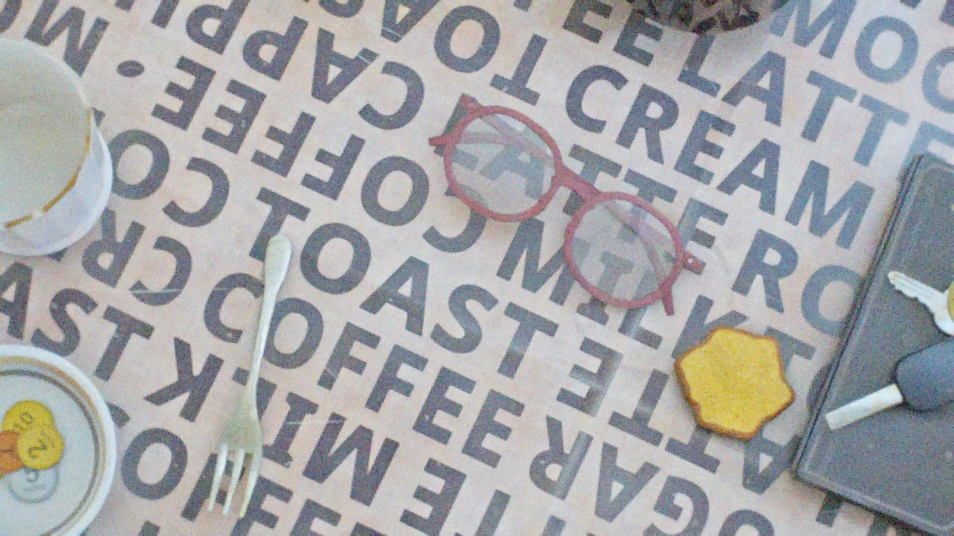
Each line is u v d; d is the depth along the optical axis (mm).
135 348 1023
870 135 1047
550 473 1013
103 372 1020
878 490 998
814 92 1051
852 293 1031
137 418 1016
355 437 1015
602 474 1013
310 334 1025
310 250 1033
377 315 1027
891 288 1017
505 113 1022
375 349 1024
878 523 1010
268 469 1012
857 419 997
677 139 1046
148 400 1018
